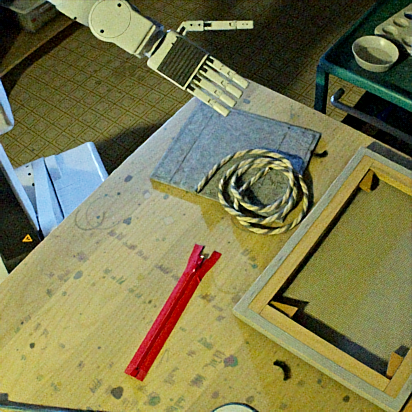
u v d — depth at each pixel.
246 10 2.567
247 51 2.370
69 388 0.775
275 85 2.220
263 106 1.087
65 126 2.196
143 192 0.985
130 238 0.929
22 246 1.165
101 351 0.809
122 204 0.973
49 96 2.324
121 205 0.972
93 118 2.206
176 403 0.750
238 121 1.062
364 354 0.763
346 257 0.864
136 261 0.900
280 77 2.247
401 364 0.729
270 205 0.928
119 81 2.329
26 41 2.331
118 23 0.874
